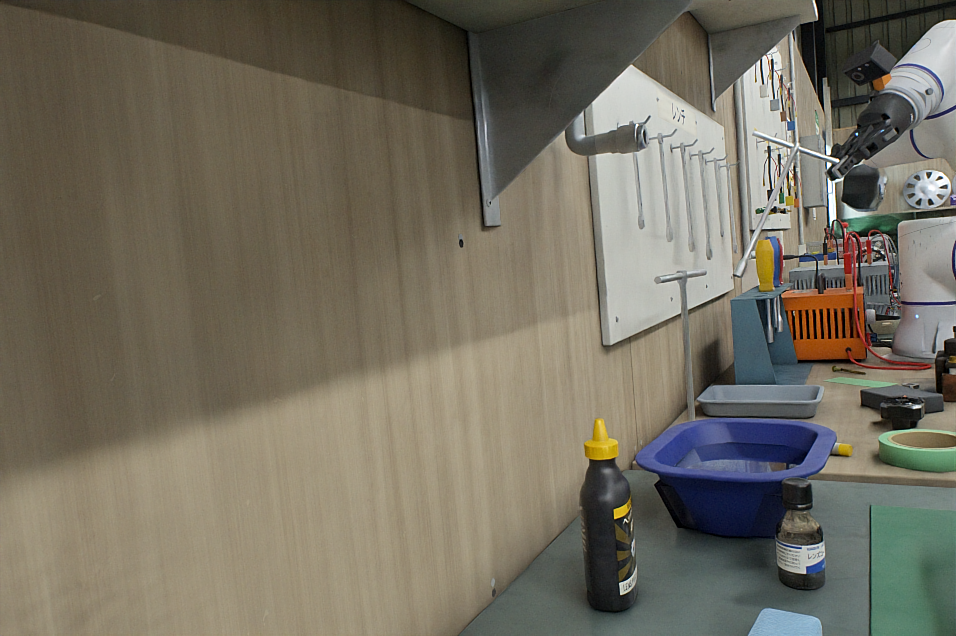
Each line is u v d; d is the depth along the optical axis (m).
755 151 2.168
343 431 0.468
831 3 7.210
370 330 0.497
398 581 0.514
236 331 0.393
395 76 0.537
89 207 0.322
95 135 0.326
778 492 0.671
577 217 0.859
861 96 7.123
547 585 0.643
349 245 0.481
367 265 0.497
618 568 0.577
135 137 0.344
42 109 0.305
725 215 1.671
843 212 7.223
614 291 0.931
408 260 0.542
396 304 0.526
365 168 0.500
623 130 0.741
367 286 0.496
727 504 0.686
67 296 0.311
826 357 1.581
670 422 1.200
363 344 0.490
